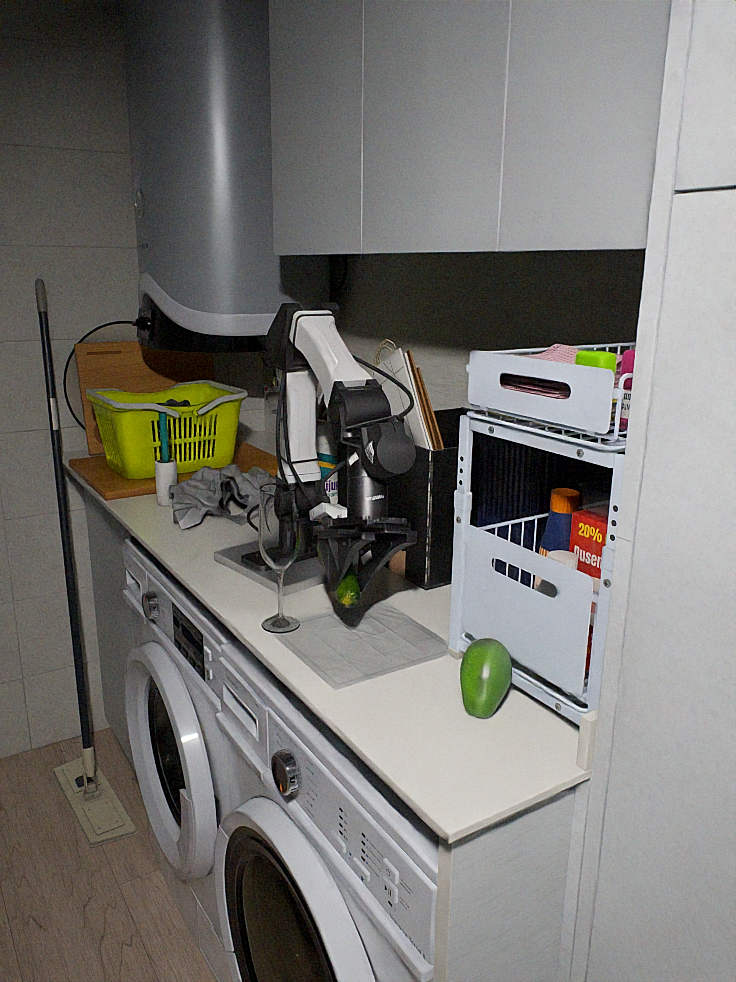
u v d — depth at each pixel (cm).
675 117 65.2
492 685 92.7
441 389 175.1
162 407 185.3
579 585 86.4
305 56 141.3
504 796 80.2
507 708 96.3
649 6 81.8
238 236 184.3
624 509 75.4
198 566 140.8
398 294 184.2
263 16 174.8
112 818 210.3
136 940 174.3
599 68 88.1
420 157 117.3
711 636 69.1
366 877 93.4
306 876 102.2
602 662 85.2
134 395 206.8
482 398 95.4
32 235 208.7
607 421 79.5
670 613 72.5
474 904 81.9
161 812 173.0
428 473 125.8
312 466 134.0
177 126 177.9
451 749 88.0
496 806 78.7
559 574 88.8
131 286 225.4
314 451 133.6
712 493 67.0
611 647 79.2
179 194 182.0
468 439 100.0
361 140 129.9
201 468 179.8
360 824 93.8
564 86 92.6
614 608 78.1
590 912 87.2
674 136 65.5
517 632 96.4
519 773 83.9
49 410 212.2
